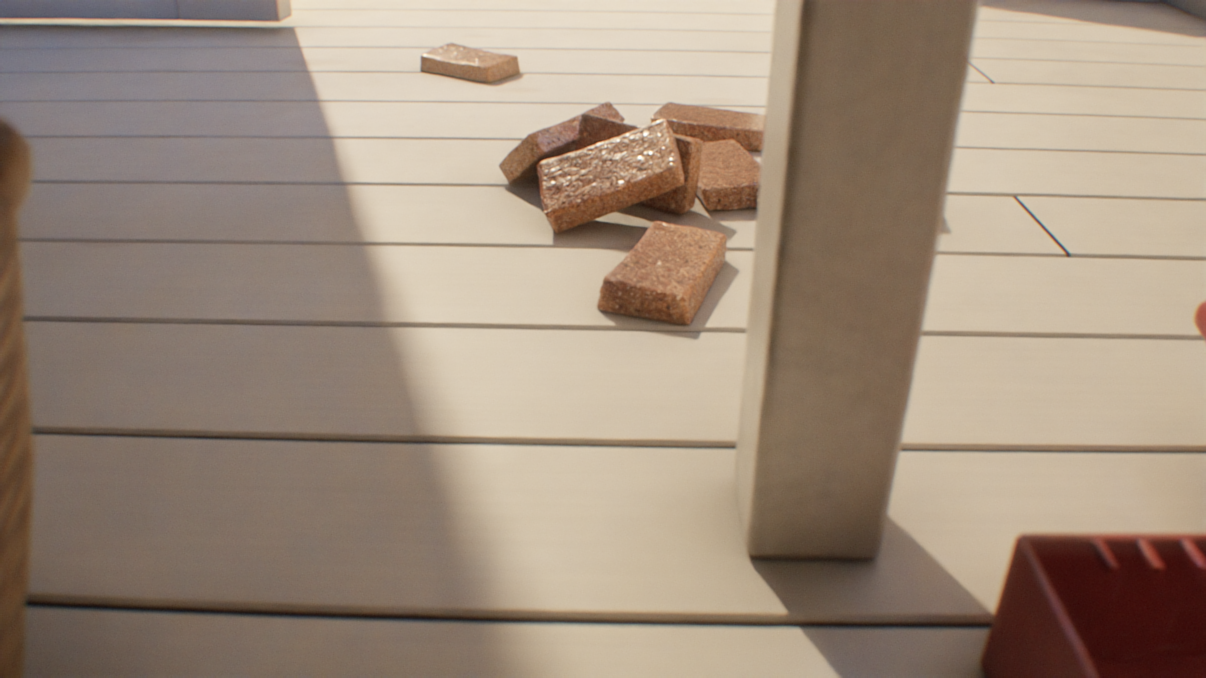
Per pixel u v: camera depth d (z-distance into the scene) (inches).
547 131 23.31
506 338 17.54
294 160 25.66
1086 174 25.52
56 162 25.49
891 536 13.01
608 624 11.80
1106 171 25.76
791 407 11.42
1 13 39.57
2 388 7.28
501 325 18.03
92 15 39.25
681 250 19.57
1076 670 8.73
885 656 11.19
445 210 22.76
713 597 12.00
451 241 21.23
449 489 13.78
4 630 7.88
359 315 18.24
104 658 10.96
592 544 12.82
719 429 15.15
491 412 15.49
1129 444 14.88
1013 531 13.10
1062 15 44.43
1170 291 19.55
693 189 22.57
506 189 23.97
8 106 30.00
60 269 19.83
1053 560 10.28
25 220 22.08
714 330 18.00
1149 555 9.93
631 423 15.27
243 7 38.51
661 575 12.33
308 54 35.73
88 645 11.13
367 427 15.08
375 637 11.36
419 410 15.51
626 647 11.29
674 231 20.29
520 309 18.53
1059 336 17.97
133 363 16.62
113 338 17.36
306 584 12.09
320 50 36.27
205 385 16.05
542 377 16.41
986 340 17.68
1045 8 45.81
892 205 10.22
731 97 31.25
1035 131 28.72
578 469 14.22
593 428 15.14
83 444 14.55
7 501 7.54
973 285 19.66
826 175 10.08
